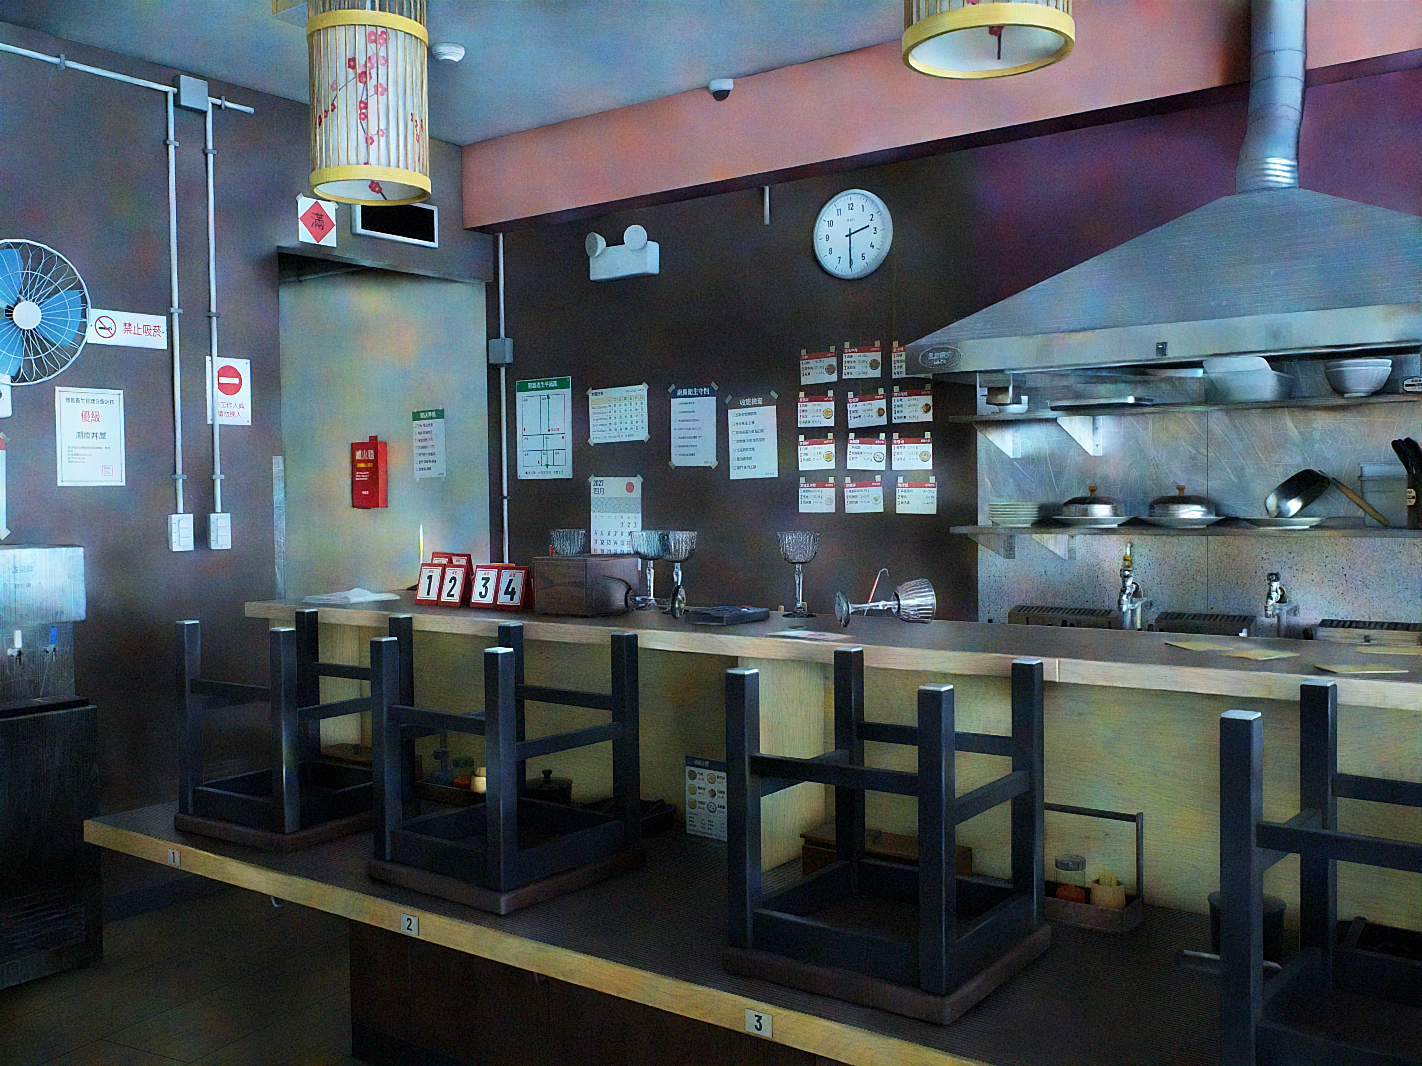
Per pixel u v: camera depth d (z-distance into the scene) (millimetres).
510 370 5469
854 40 4164
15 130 3942
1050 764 2079
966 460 4241
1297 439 3638
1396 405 3488
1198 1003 1607
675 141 4701
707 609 2333
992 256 4166
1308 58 3439
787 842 2238
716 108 4589
